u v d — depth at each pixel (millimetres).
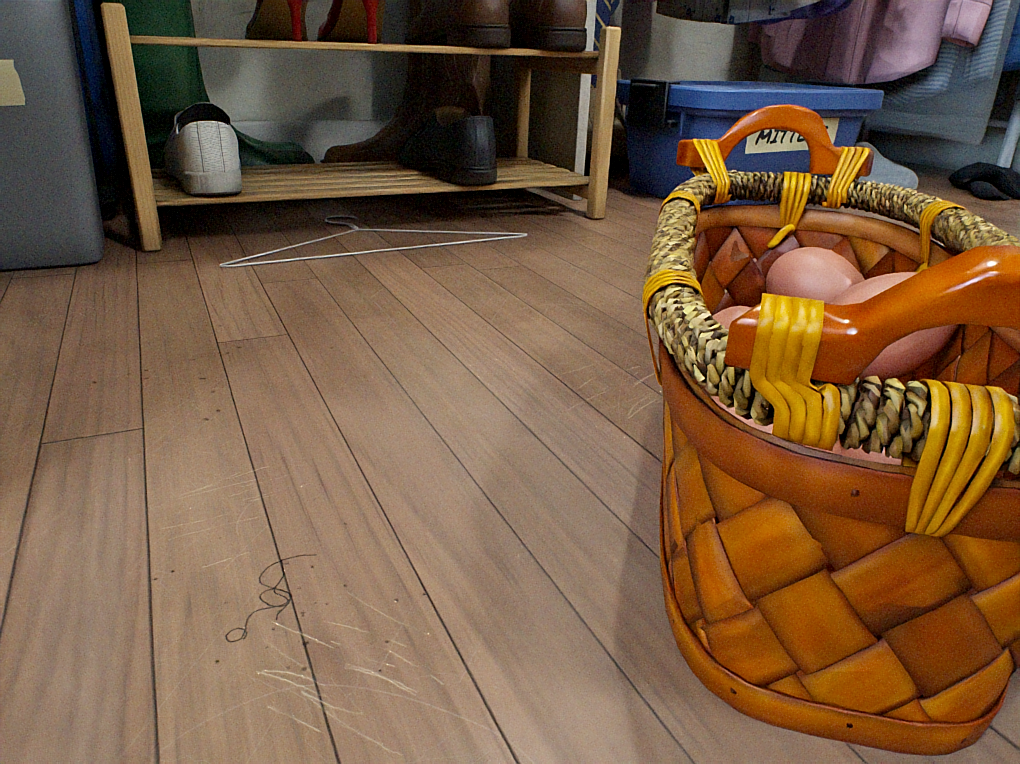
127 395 517
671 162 1211
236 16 1323
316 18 1377
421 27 1048
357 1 916
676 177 1213
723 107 1092
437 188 991
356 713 279
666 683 296
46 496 402
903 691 257
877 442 207
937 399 200
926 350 409
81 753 260
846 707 267
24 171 738
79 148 756
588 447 470
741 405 224
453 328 658
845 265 534
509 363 590
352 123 1468
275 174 1040
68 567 349
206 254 855
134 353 585
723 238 586
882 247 543
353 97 1457
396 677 295
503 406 519
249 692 286
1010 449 197
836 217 568
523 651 310
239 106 1380
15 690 283
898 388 207
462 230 1005
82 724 270
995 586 228
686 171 1183
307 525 385
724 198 559
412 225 1023
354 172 1076
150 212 838
